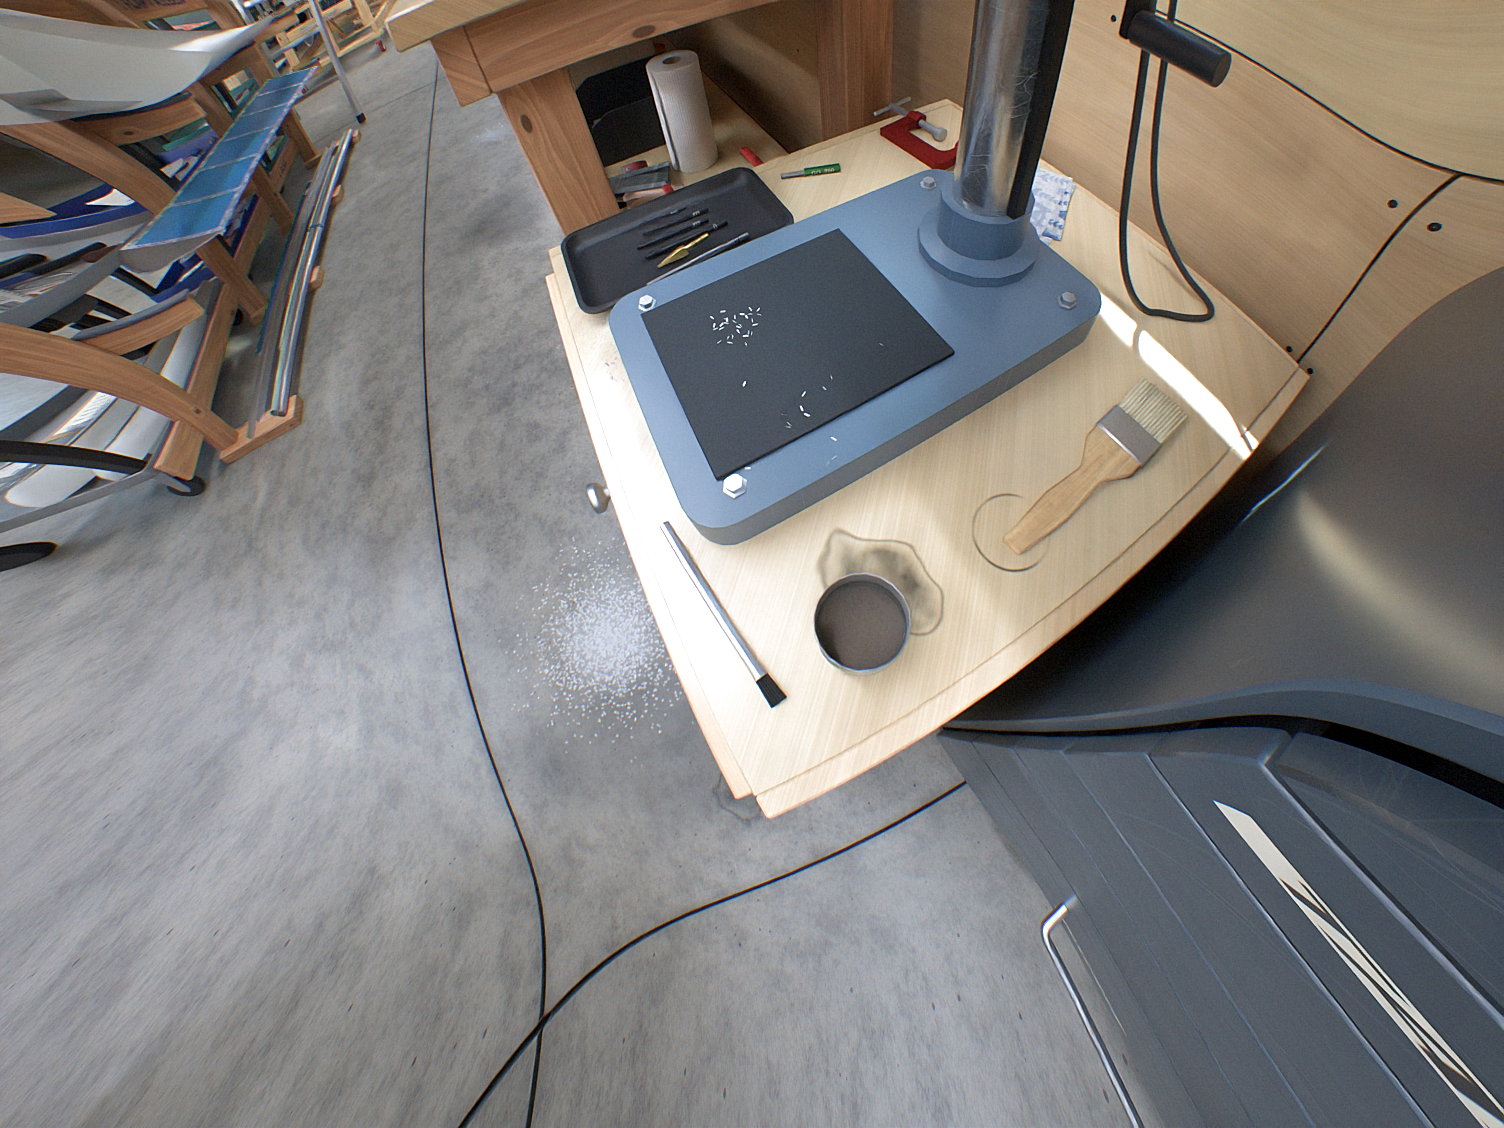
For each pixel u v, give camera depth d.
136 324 0.837
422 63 3.002
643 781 0.696
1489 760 0.074
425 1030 0.497
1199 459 0.376
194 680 0.760
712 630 0.340
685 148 1.303
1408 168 0.292
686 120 1.245
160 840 0.634
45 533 1.014
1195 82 0.465
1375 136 0.306
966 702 0.294
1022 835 0.421
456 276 1.532
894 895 0.545
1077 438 0.404
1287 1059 0.153
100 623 0.852
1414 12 0.261
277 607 0.860
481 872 0.571
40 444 0.795
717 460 0.377
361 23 3.704
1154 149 0.441
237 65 1.406
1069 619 0.318
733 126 1.495
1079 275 0.463
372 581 0.924
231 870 0.600
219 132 1.473
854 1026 0.462
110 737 0.724
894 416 0.391
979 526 0.369
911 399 0.399
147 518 1.012
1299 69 0.349
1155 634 0.288
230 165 1.235
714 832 0.637
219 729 0.706
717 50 1.786
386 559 0.959
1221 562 0.314
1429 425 0.156
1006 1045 0.450
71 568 0.943
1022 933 0.493
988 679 0.301
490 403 1.211
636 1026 0.476
